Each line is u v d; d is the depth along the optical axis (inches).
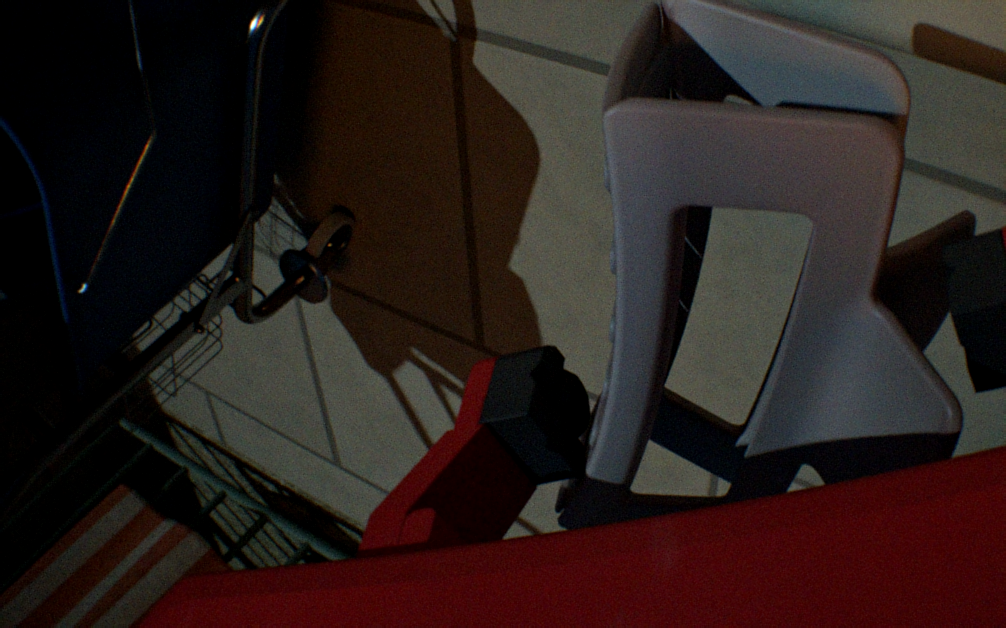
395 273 49.04
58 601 60.51
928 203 32.23
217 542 86.26
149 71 30.92
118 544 64.33
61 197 28.95
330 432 61.94
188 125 33.49
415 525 6.31
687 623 4.55
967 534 4.18
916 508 4.41
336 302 53.26
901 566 4.24
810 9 8.06
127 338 37.14
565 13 35.57
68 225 30.01
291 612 5.77
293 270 47.13
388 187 45.73
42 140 27.86
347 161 46.23
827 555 4.46
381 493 62.89
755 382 40.78
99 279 33.22
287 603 5.84
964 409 36.00
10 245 39.38
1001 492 4.24
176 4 32.39
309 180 48.55
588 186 39.55
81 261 31.67
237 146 36.14
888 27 7.77
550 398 7.12
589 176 39.24
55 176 28.30
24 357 33.21
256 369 62.42
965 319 5.61
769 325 38.73
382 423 57.80
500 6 36.84
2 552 82.26
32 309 32.31
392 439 58.24
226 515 80.79
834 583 4.34
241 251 40.09
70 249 30.75
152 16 31.67
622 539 5.11
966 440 36.74
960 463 4.50
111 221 31.04
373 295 51.05
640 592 4.80
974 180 30.92
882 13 7.72
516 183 41.46
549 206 41.22
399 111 42.60
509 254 44.05
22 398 34.13
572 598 4.96
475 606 5.20
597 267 41.75
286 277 47.80
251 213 38.56
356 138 45.01
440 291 47.98
